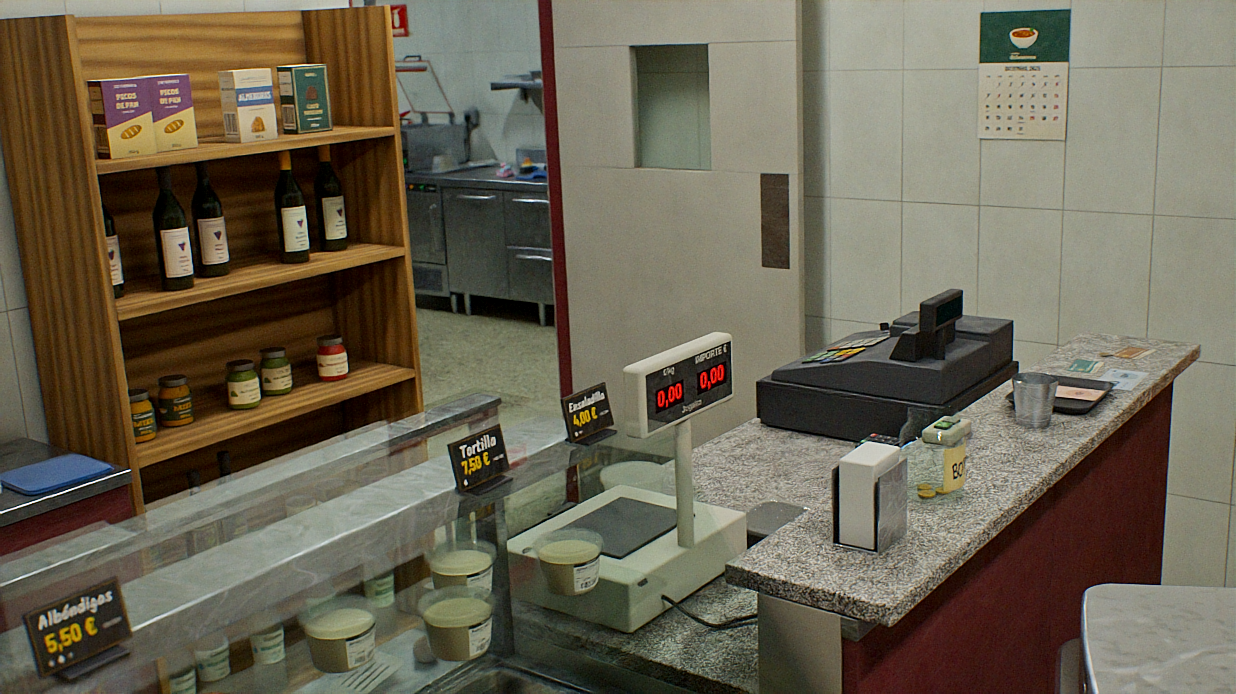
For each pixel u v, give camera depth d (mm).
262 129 3160
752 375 4245
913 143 3954
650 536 2000
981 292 3927
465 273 8002
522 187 7545
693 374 1908
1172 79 3467
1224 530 3645
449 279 8100
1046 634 2207
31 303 3002
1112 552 2475
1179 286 3573
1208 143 3448
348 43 3441
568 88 4401
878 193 4062
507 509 4916
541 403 6248
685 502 1950
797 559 1706
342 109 3512
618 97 4295
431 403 6330
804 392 2728
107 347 2842
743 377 4267
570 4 4319
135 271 3214
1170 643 1696
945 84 3852
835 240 4191
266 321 3549
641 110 4543
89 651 1117
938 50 3842
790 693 1685
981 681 1978
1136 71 3517
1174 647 1685
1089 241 3696
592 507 2145
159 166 2870
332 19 3458
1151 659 1657
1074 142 3660
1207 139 3447
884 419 2626
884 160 4025
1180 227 3538
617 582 1865
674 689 1808
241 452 3532
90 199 2752
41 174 2850
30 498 2634
